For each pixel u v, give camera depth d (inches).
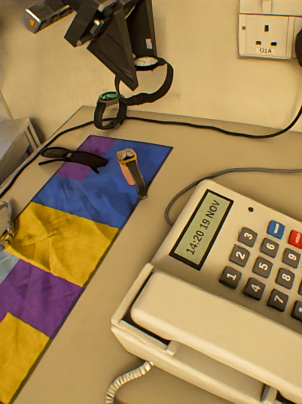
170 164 19.73
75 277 14.82
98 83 25.20
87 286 14.43
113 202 18.06
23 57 26.58
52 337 12.72
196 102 22.54
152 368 11.30
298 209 15.61
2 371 11.78
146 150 21.05
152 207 17.38
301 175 17.27
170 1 17.95
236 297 10.78
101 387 11.00
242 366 8.00
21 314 13.70
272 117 20.61
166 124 23.02
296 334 8.57
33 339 12.73
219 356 8.23
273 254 11.77
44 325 13.17
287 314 10.42
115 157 21.05
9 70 28.60
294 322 10.24
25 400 10.88
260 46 16.45
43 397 10.91
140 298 9.49
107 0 11.98
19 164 40.94
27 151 30.80
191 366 9.24
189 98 22.56
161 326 8.85
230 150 19.80
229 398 9.35
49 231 17.23
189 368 9.22
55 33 23.27
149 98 16.71
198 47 19.43
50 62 25.71
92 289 14.27
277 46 16.01
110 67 14.69
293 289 11.04
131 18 14.74
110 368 11.51
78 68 24.93
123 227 16.67
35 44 24.92
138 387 10.84
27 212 18.62
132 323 10.02
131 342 9.85
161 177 19.00
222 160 19.24
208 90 21.40
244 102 20.80
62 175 20.64
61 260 15.67
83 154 20.67
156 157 20.35
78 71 25.16
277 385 7.79
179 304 9.17
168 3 18.09
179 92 22.56
